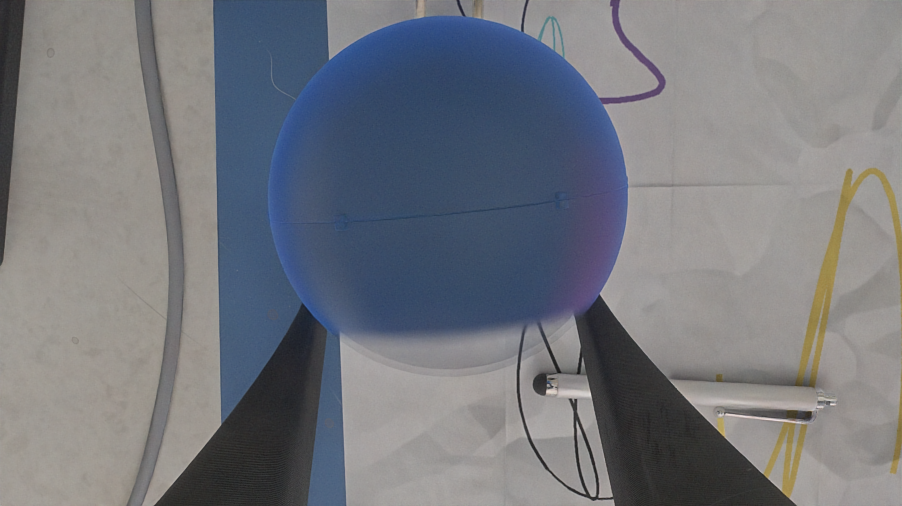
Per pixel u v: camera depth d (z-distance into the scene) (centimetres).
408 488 27.8
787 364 27.6
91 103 25.8
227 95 25.7
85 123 25.9
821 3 25.8
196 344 27.1
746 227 26.8
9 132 25.1
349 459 27.6
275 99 25.8
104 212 26.3
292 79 25.7
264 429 14.9
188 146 26.1
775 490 13.4
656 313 27.1
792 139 26.4
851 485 28.3
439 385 27.3
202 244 26.6
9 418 27.3
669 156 26.3
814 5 25.8
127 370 27.2
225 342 26.9
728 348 27.4
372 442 27.5
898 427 28.1
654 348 27.3
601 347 16.5
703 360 27.5
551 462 27.8
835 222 26.9
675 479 13.6
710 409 27.7
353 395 27.2
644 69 25.9
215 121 25.8
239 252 26.5
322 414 27.4
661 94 26.0
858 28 25.9
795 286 27.2
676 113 26.1
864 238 27.0
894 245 27.1
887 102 26.3
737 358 27.5
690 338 27.3
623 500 14.4
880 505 28.5
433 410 27.4
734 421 27.8
